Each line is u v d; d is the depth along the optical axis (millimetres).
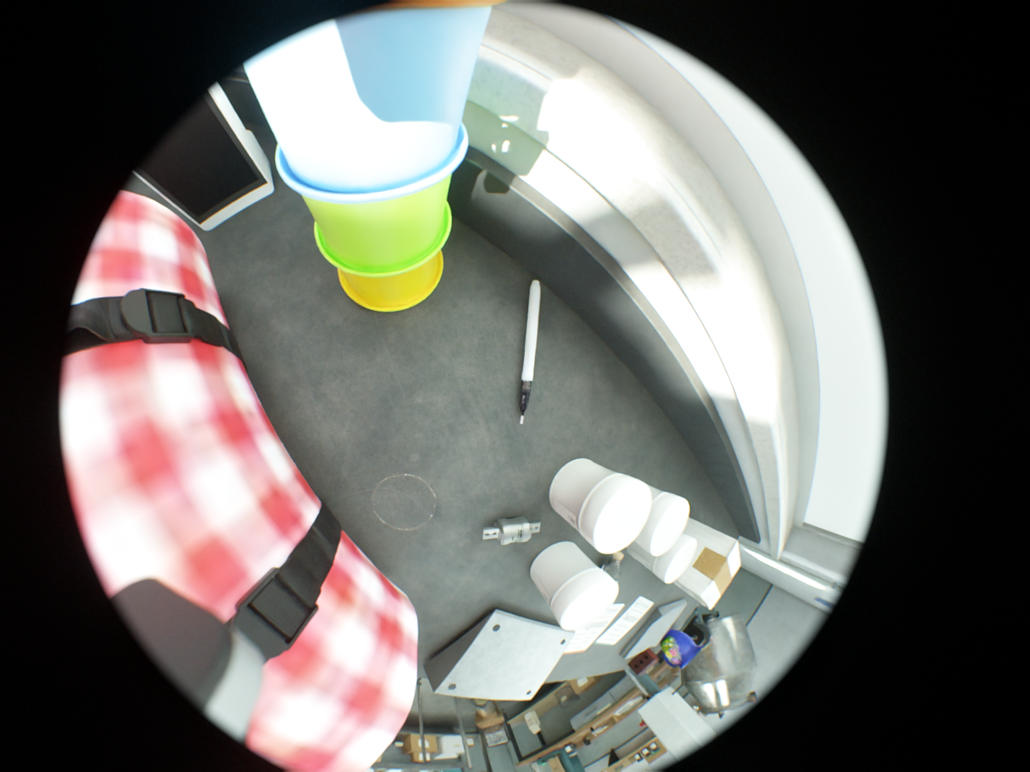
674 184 83
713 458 285
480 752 1167
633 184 88
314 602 77
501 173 137
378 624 107
